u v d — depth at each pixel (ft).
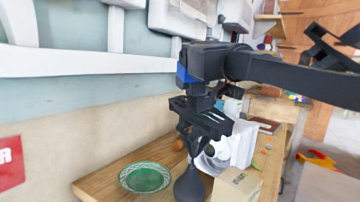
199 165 1.611
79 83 1.316
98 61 1.299
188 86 1.087
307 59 1.087
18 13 0.905
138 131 2.076
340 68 1.002
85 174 1.582
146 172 1.659
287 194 5.258
